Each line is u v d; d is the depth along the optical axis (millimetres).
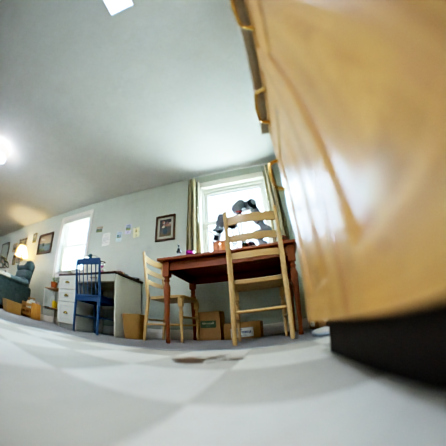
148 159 2927
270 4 225
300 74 254
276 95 489
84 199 3599
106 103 2006
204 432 152
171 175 3287
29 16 616
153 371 483
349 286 232
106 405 193
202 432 152
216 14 1277
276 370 439
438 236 73
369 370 245
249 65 637
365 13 64
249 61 622
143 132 2487
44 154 2442
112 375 376
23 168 2553
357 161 170
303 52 206
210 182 3253
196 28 1401
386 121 106
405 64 61
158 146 2731
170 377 426
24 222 4088
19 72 1182
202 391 318
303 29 170
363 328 304
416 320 149
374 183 152
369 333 276
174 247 2967
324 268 378
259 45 477
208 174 3213
